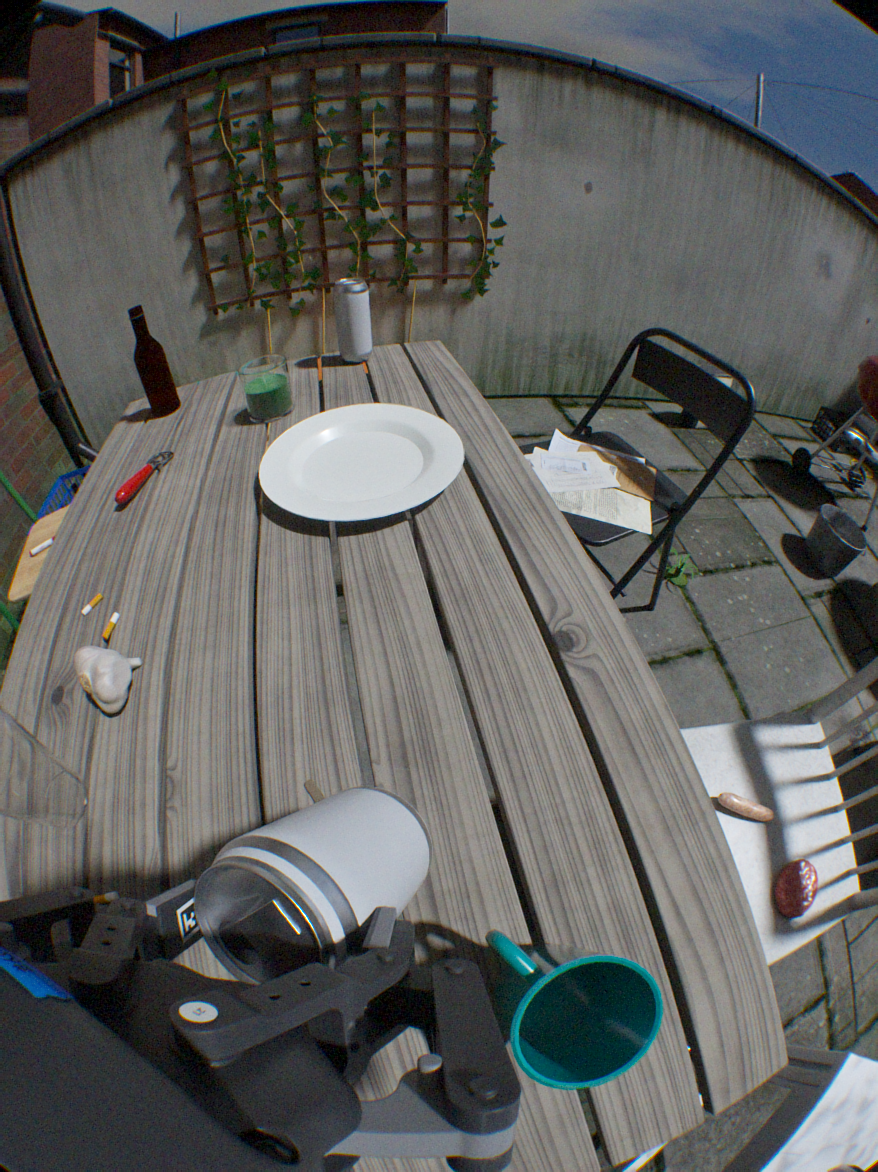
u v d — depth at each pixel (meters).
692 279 1.624
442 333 1.818
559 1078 0.120
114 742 0.316
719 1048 0.155
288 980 0.066
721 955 0.209
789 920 0.382
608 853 0.274
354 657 0.380
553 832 0.287
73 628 0.390
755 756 0.558
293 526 0.482
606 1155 0.108
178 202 1.054
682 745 0.323
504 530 0.478
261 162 1.016
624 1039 0.140
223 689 0.356
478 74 0.824
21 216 0.732
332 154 1.071
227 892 0.114
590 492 0.941
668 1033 0.175
